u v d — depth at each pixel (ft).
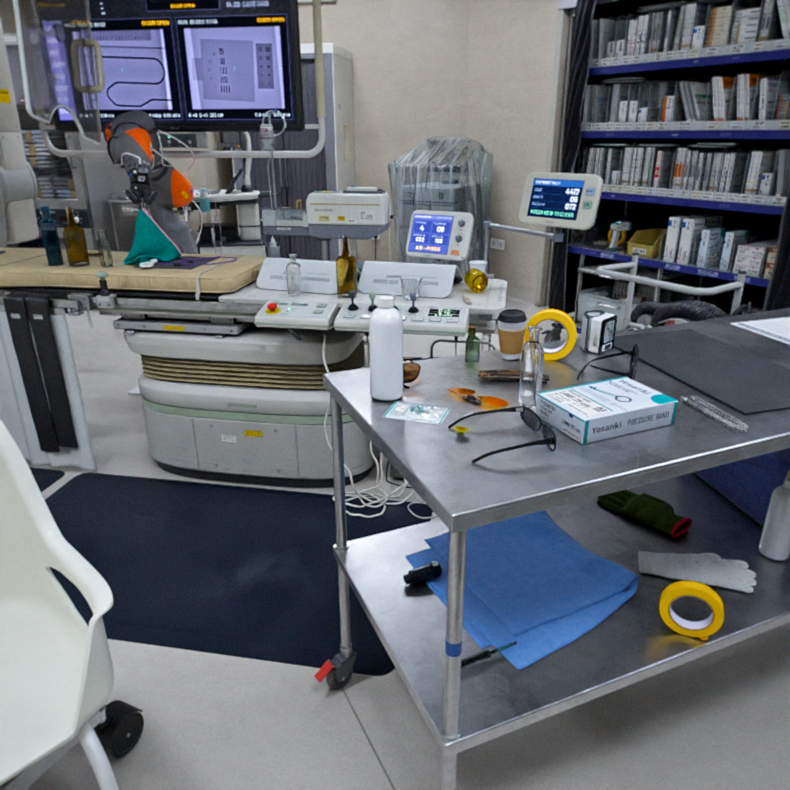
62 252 9.427
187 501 8.312
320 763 4.895
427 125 18.798
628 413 3.606
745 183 10.766
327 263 8.195
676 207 13.467
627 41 11.492
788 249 9.807
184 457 8.780
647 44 11.181
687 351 5.010
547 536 5.157
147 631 6.153
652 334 5.435
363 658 5.827
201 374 8.397
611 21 11.865
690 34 10.501
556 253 13.540
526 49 16.249
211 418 8.467
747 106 10.059
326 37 18.393
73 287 8.281
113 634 6.139
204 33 10.045
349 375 4.566
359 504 8.239
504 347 4.813
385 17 17.950
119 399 11.611
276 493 8.501
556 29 15.400
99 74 8.906
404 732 5.148
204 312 7.979
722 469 5.759
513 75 16.770
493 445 3.539
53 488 8.699
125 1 10.051
